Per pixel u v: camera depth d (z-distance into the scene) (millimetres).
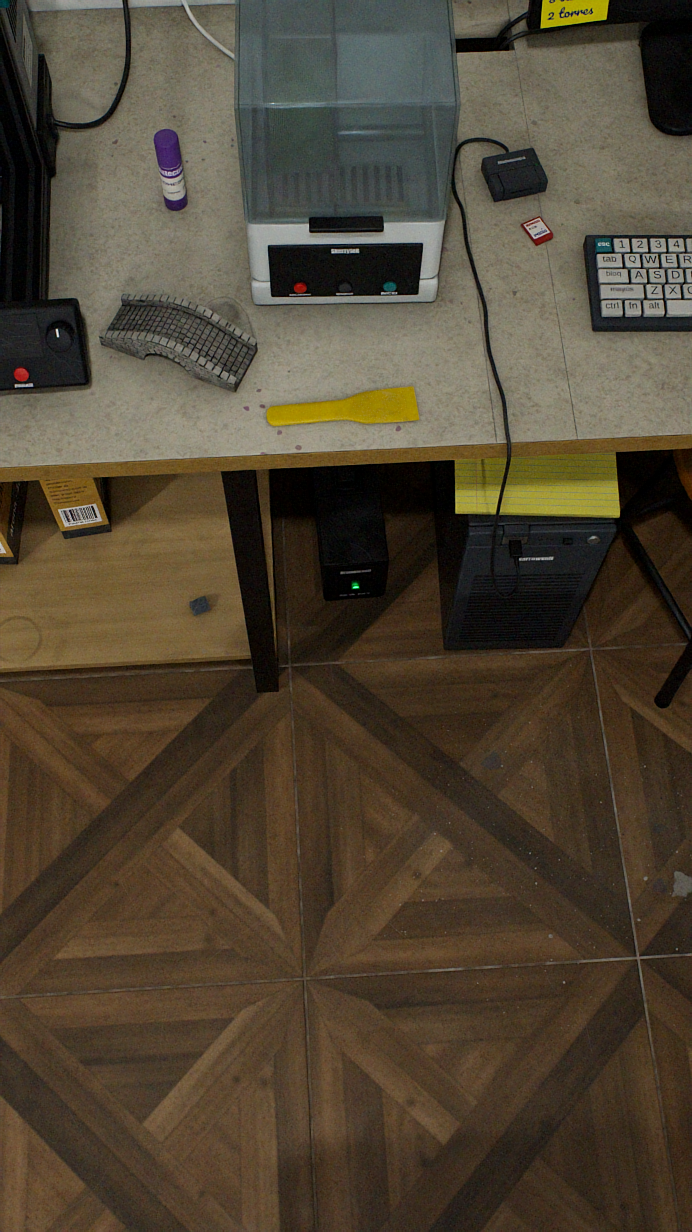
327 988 1722
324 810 1825
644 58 1388
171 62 1396
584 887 1782
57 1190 1616
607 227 1306
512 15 1431
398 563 1990
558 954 1744
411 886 1780
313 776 1845
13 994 1715
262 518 1859
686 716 1889
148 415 1206
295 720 1881
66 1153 1634
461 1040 1696
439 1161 1634
